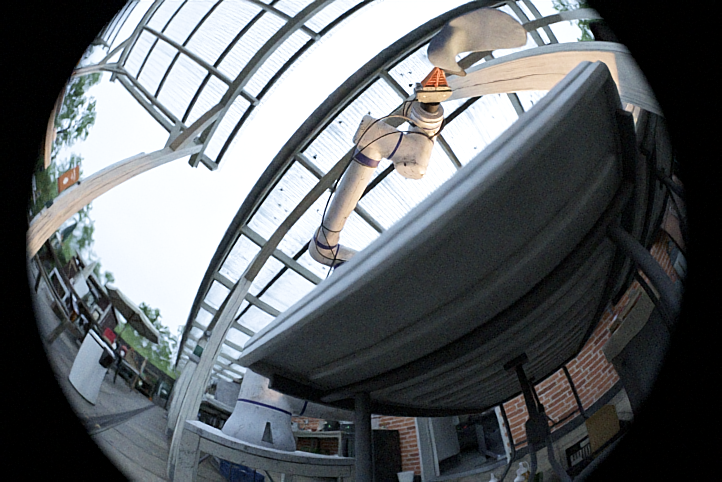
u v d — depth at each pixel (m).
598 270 0.192
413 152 0.537
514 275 0.176
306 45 1.178
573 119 0.083
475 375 0.370
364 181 0.634
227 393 0.984
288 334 0.211
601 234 0.117
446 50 0.224
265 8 0.820
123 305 3.025
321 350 0.272
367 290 0.172
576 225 0.143
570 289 0.233
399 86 1.228
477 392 0.475
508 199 0.151
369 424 0.212
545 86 0.219
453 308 0.206
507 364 0.313
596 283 0.233
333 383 0.353
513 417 1.056
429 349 0.279
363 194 1.847
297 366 0.309
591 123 0.092
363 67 1.208
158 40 0.643
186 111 1.332
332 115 1.401
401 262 0.156
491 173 0.122
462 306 0.200
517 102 1.205
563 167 0.128
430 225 0.144
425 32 0.998
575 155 0.118
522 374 0.264
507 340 0.290
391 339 0.243
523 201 0.151
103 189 0.471
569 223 0.142
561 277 0.148
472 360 0.320
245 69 1.087
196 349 0.872
